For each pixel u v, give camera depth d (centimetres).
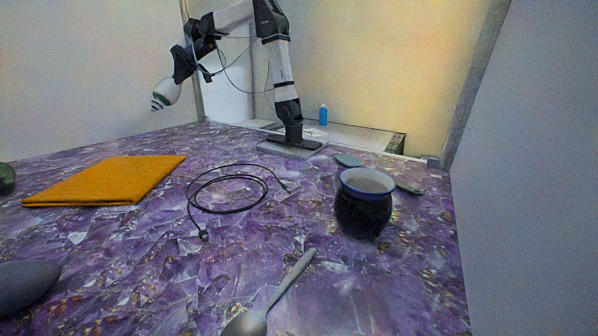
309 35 182.6
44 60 65.4
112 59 78.5
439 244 35.7
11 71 60.9
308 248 34.8
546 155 19.0
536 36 27.9
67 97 71.1
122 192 46.9
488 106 40.1
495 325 19.8
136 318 24.8
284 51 65.8
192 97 108.7
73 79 71.3
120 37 79.0
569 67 19.2
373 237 37.1
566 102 18.3
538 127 21.4
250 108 239.5
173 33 94.0
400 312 25.7
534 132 21.9
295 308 26.0
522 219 19.9
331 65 181.5
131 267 31.0
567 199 15.3
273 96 224.3
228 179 55.6
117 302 26.5
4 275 23.7
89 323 24.4
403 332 23.7
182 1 91.7
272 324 24.3
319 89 194.7
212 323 24.4
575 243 13.7
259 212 43.3
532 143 21.7
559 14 23.5
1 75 59.6
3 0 56.8
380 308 26.1
